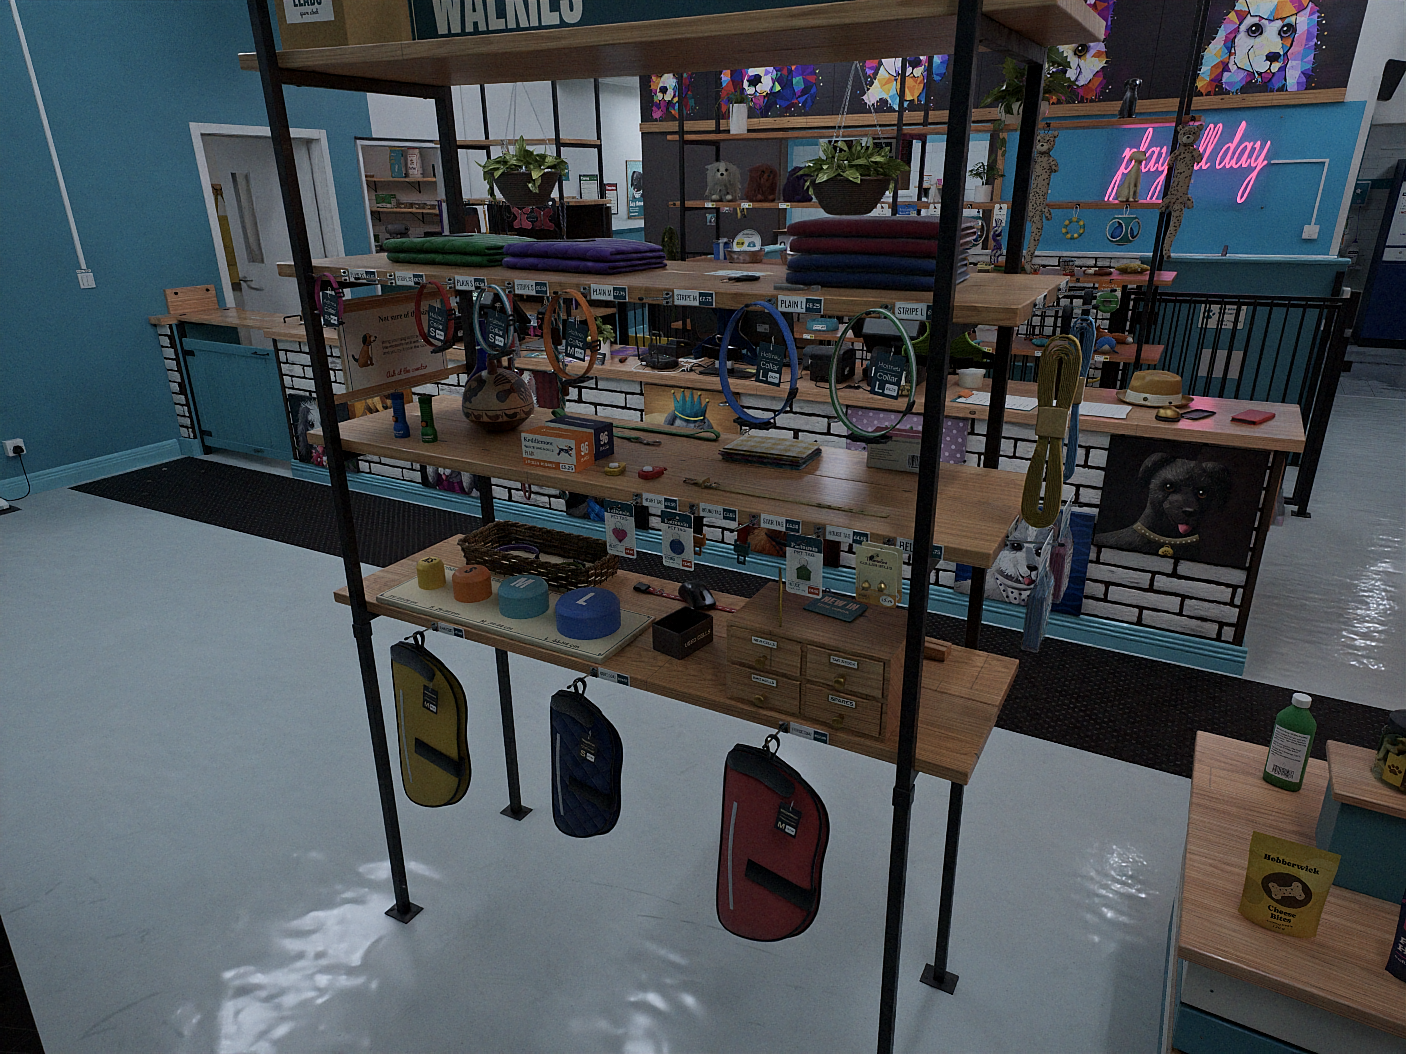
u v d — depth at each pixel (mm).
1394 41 6959
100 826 2796
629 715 3312
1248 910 1615
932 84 7386
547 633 1947
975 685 1769
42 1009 2203
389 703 3405
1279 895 1577
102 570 4580
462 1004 2181
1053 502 1397
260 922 2429
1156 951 2319
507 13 1711
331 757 3097
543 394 4736
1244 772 2009
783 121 8022
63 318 5677
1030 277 1579
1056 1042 2082
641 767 3023
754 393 4133
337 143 7125
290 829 2764
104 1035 2132
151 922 2439
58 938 2399
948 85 7333
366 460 5594
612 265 1677
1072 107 6960
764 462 1801
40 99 5396
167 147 6046
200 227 6307
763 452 1793
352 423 2118
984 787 2918
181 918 2449
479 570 2106
